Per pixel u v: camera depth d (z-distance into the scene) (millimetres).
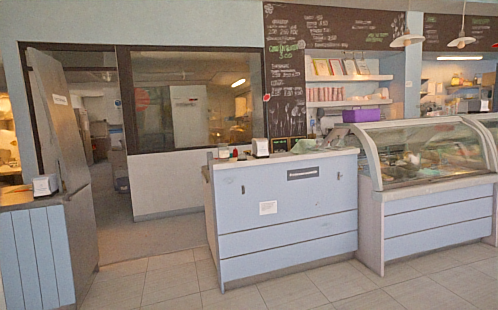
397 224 2067
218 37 3541
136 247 2744
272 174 1941
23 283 1703
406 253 2126
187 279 2142
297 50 3905
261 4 3673
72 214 1866
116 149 5031
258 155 1880
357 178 2178
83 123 7827
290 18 3822
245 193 1892
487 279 1968
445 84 5694
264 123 3901
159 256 2534
